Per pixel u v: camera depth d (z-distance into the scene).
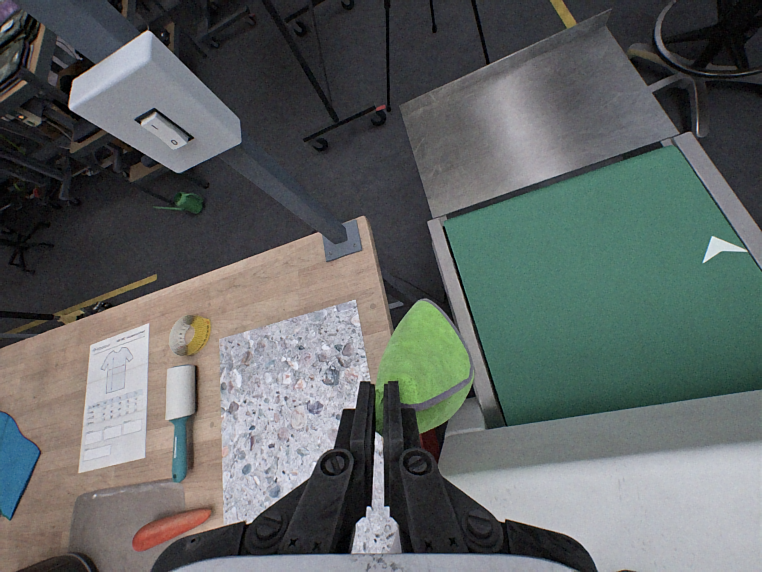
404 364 0.147
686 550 0.197
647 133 0.521
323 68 1.666
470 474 0.254
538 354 0.486
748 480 0.196
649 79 1.298
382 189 1.608
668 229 0.470
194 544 0.070
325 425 0.470
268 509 0.077
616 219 0.498
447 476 0.260
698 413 0.275
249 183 1.960
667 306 0.447
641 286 0.463
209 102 0.221
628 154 0.599
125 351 0.660
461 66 1.639
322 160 1.801
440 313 0.200
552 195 0.541
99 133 1.571
